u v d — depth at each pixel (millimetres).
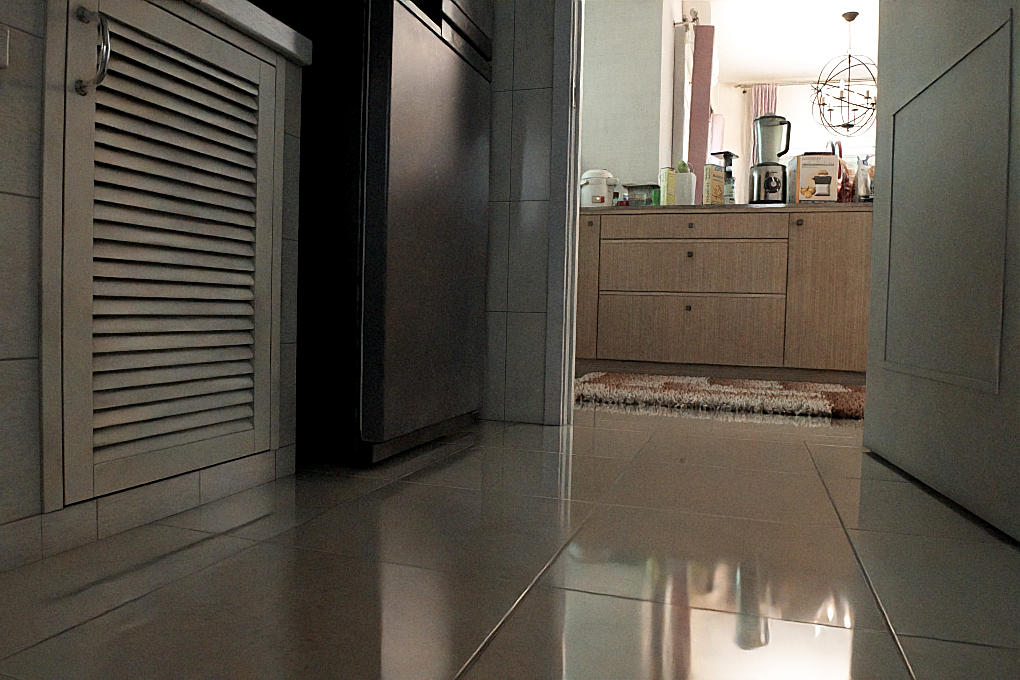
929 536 1079
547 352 2080
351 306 1454
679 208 3377
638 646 705
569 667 660
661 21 3995
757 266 3277
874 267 1770
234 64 1180
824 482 1433
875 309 1752
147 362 1036
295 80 1352
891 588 865
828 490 1366
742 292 3302
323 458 1547
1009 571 925
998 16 1130
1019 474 1035
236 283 1215
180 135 1088
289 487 1291
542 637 721
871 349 1774
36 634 681
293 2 1477
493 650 690
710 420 2259
